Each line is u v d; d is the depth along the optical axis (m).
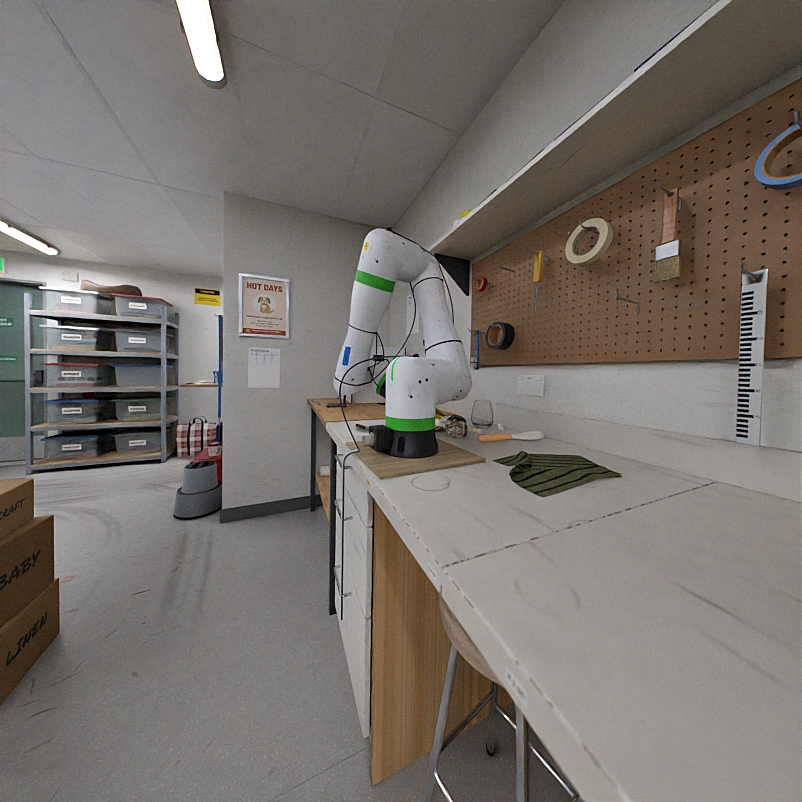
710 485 0.558
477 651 0.501
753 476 0.534
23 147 1.595
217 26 1.019
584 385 0.857
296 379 2.173
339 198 2.018
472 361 1.234
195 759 0.782
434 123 1.397
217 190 1.952
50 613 1.097
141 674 0.996
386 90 1.240
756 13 0.432
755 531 0.393
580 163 0.744
